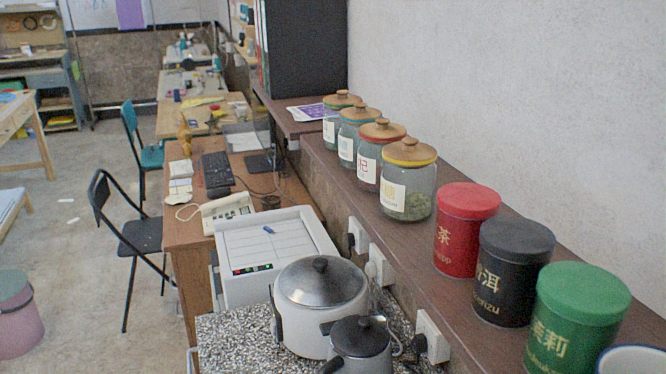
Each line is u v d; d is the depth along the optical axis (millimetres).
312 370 1106
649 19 479
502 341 488
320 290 1088
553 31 614
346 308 1074
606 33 534
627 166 535
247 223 1667
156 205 3617
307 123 1169
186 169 2288
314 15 1313
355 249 1412
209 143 2679
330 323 1060
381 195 726
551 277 419
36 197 3771
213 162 2374
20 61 5149
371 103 1282
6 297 2083
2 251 3038
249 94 3662
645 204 519
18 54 4918
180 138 2459
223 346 1179
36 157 4591
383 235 685
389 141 760
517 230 493
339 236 1725
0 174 4217
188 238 1748
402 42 1047
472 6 777
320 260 1134
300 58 1351
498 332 500
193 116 3065
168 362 2170
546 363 420
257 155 2472
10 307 2096
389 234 687
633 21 498
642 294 538
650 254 521
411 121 1064
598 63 552
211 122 2630
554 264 438
